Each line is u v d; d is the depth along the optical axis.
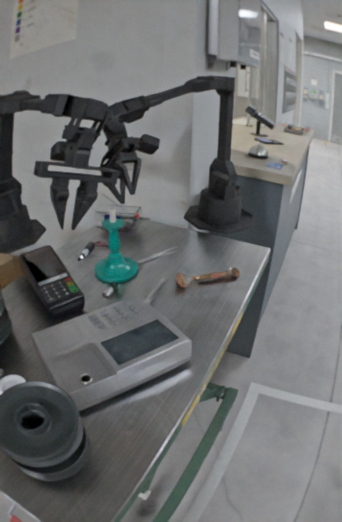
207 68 0.953
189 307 0.689
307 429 1.235
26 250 1.632
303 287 2.140
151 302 0.699
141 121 1.032
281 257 1.961
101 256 0.848
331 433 1.197
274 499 0.955
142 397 0.496
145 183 1.144
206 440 1.035
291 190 1.644
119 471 0.380
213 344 0.600
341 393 1.386
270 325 1.829
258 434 1.238
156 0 0.772
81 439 0.366
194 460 0.964
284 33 2.104
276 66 2.057
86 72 1.011
